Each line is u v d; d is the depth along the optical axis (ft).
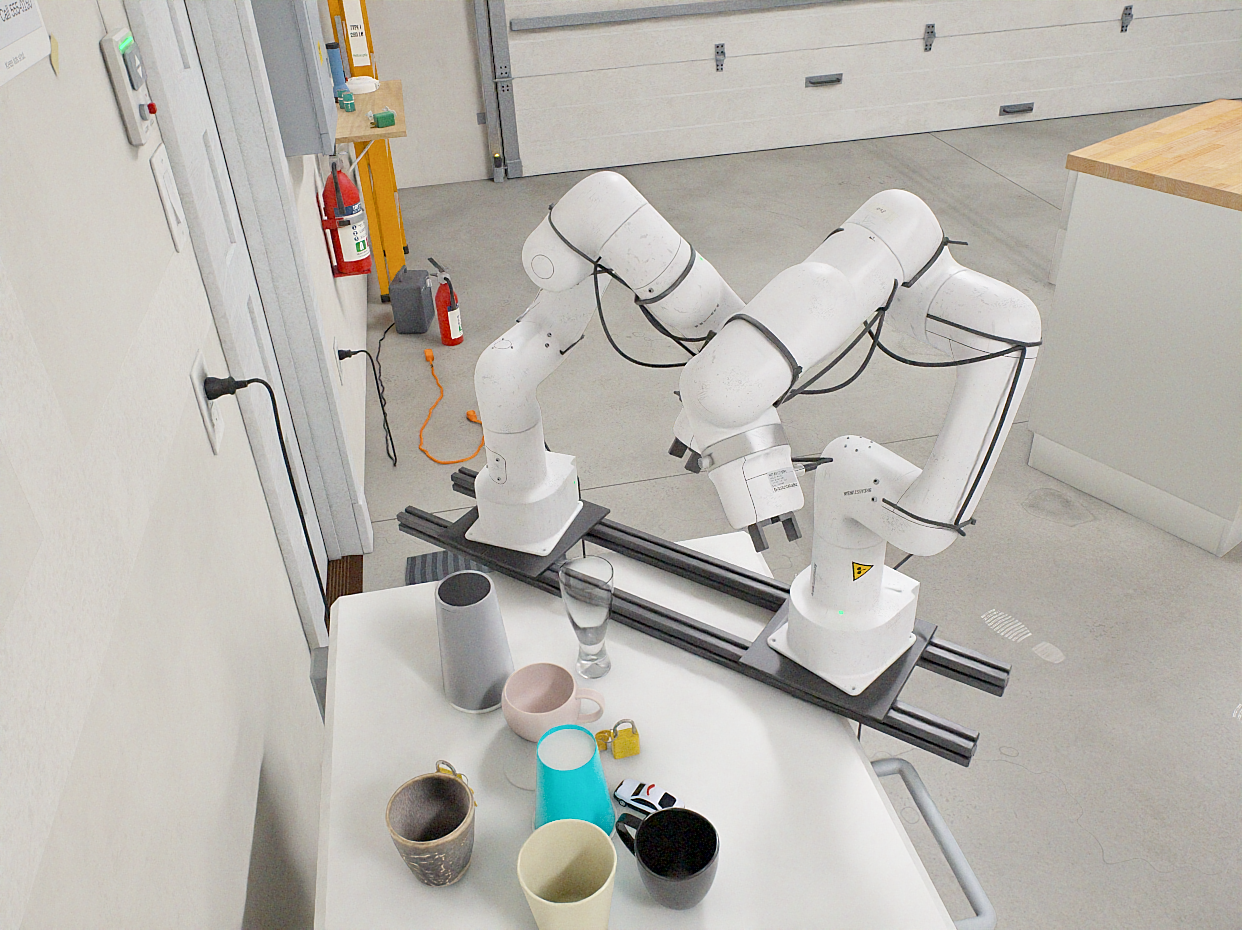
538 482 4.553
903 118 19.448
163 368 3.928
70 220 3.164
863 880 3.267
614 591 4.364
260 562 5.111
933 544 3.253
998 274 13.973
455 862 3.234
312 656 4.547
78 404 3.005
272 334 8.090
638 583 4.555
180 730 3.484
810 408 11.229
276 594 5.375
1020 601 8.447
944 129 19.727
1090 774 6.957
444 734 3.872
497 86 17.727
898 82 19.055
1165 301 8.357
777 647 3.980
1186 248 8.061
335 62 11.271
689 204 16.963
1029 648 7.989
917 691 7.674
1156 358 8.600
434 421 11.408
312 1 8.295
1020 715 7.426
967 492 3.168
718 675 4.058
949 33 18.751
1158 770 6.955
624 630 4.304
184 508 3.931
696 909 3.212
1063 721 7.358
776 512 2.918
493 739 3.839
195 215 4.618
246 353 5.211
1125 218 8.377
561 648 4.232
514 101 17.893
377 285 14.752
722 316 3.887
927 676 7.797
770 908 3.202
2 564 2.382
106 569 3.028
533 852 3.088
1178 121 9.201
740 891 3.257
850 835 3.409
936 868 6.419
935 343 3.183
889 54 18.742
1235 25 19.752
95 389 3.164
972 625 8.238
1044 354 9.482
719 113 18.711
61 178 3.140
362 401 11.536
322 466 8.852
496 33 17.236
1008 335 2.973
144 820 3.028
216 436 4.527
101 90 3.670
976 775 7.001
